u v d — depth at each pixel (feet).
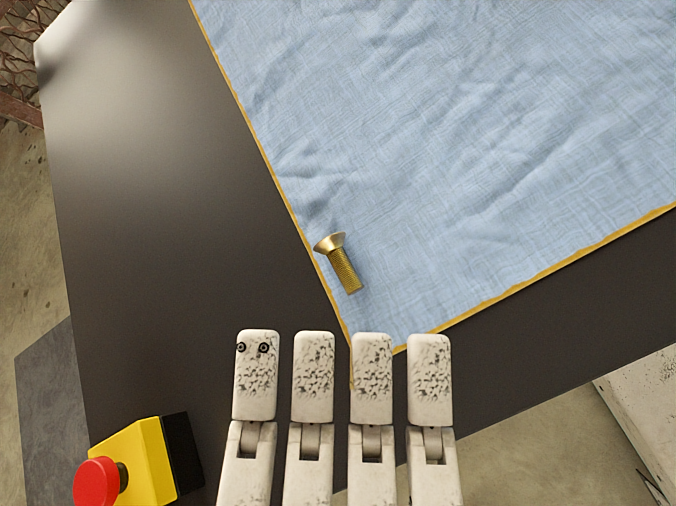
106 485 0.894
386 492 0.364
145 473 0.952
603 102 0.851
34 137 6.748
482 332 0.858
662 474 1.581
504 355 0.829
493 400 0.819
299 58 1.272
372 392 0.400
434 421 0.394
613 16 0.880
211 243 1.263
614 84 0.849
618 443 2.480
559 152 0.867
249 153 1.278
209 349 1.172
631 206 0.786
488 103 0.963
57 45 2.064
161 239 1.370
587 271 0.797
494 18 1.006
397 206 1.008
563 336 0.790
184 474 1.030
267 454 0.387
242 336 0.415
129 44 1.749
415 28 1.104
